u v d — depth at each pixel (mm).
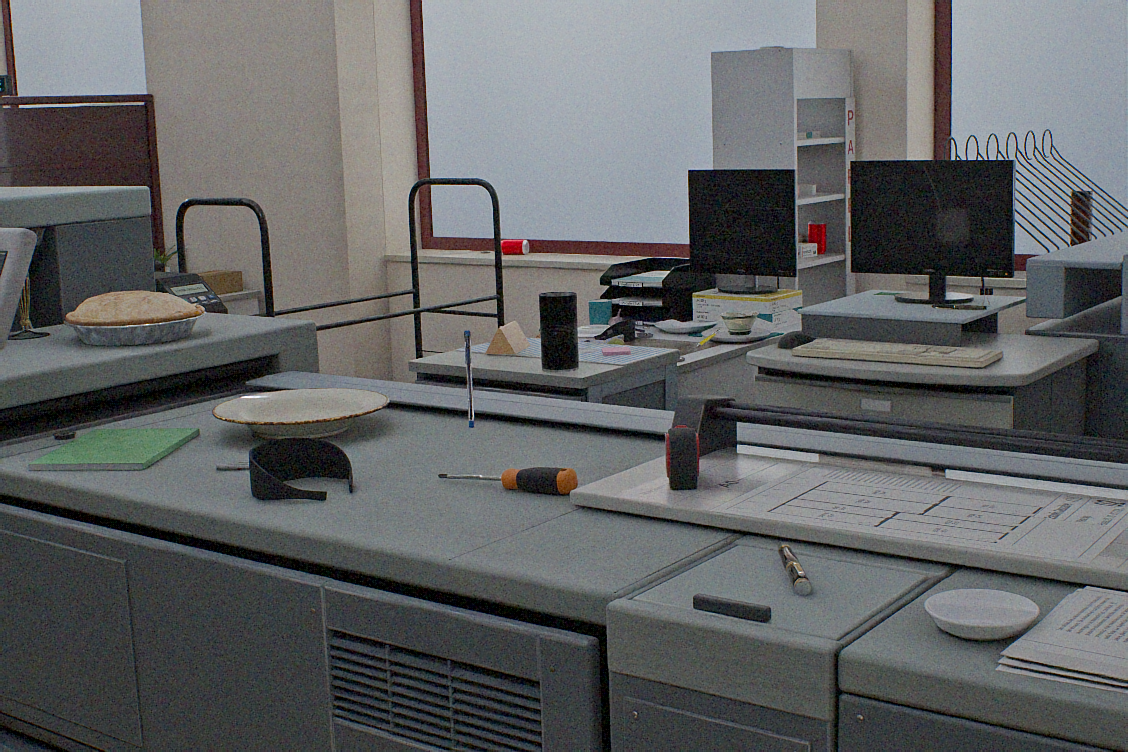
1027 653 1230
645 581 1493
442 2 6795
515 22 6566
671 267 5294
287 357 2725
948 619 1282
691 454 1746
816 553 1561
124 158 7230
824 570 1503
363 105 6698
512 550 1611
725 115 5122
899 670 1249
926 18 5348
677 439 1754
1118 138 5103
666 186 6236
